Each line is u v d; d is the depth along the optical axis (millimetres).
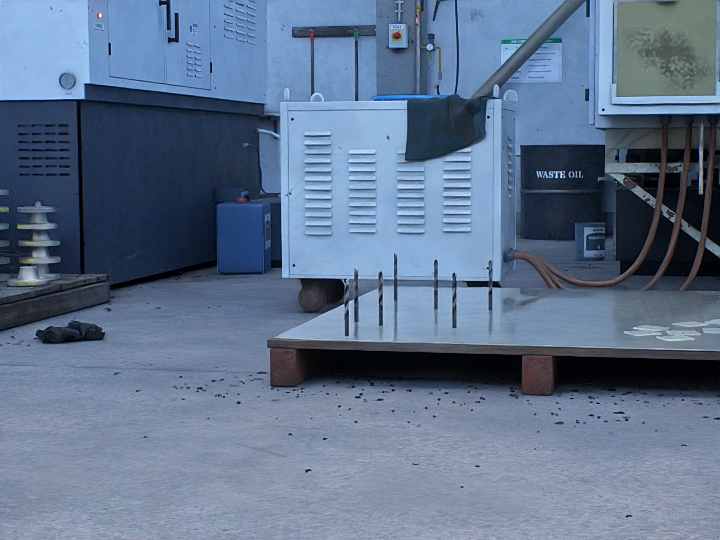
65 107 5267
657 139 4786
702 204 6137
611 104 4520
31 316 4599
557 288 4692
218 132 6881
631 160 6414
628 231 6222
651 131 4788
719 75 4473
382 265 4724
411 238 4692
